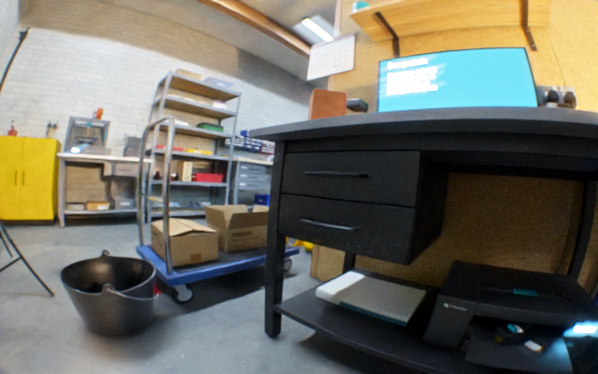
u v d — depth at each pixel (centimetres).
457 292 44.7
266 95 361.5
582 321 23.2
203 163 294.1
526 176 60.6
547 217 60.1
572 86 49.9
